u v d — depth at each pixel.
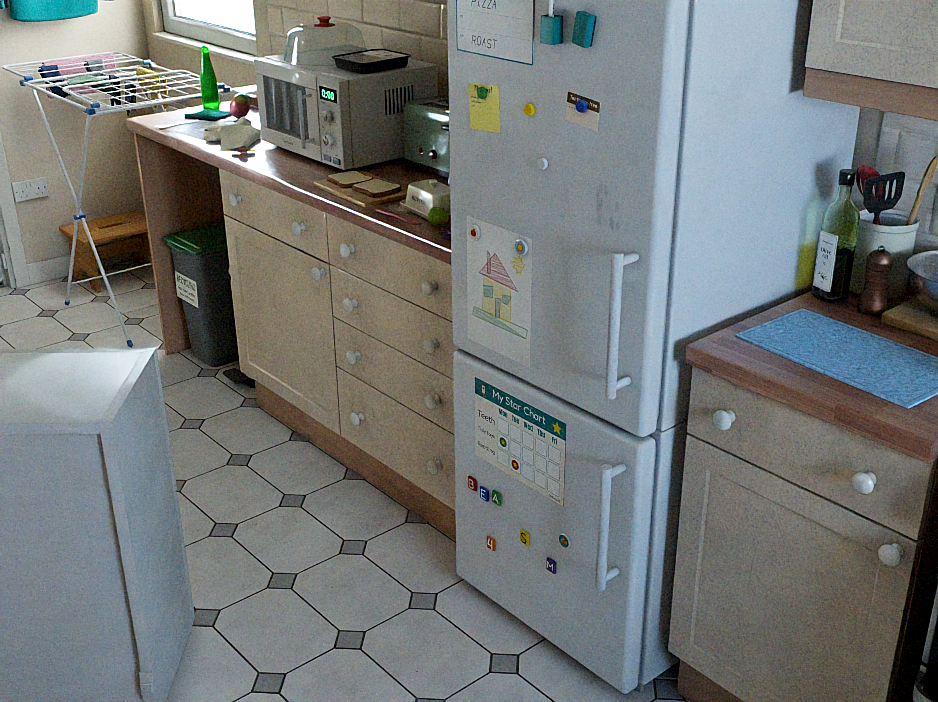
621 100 1.987
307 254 3.190
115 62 4.562
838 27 2.004
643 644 2.485
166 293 4.139
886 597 1.961
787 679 2.212
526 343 2.393
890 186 2.166
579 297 2.222
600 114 2.036
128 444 2.281
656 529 2.347
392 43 3.531
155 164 3.944
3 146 4.639
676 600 2.390
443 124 3.070
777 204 2.244
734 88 2.027
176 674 2.630
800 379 1.988
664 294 2.093
